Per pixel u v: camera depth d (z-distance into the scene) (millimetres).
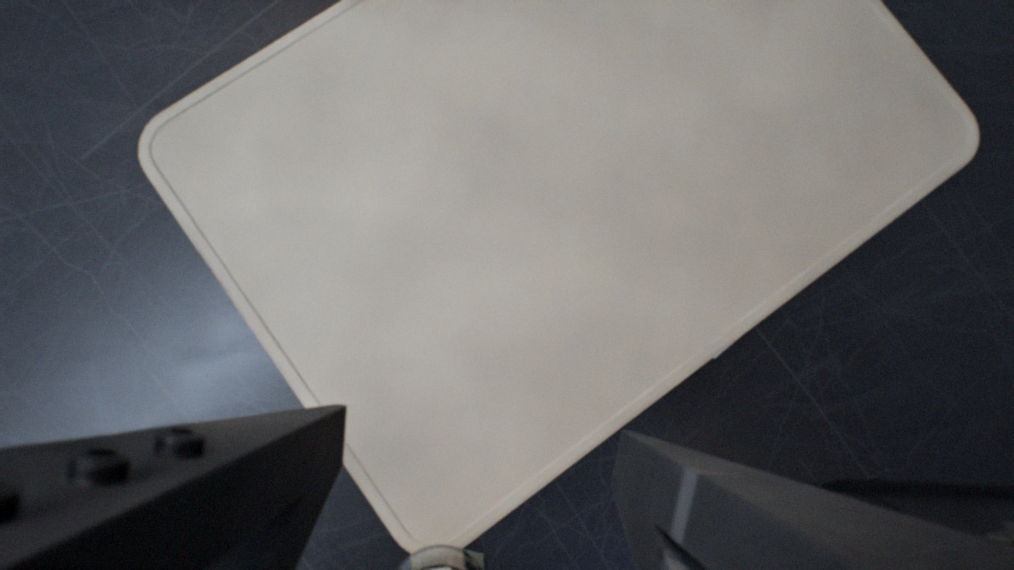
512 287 338
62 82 342
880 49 368
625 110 355
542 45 358
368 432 324
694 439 334
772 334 344
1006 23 377
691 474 83
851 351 345
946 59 371
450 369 331
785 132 358
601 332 338
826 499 73
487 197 344
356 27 353
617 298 341
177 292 330
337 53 351
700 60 361
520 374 332
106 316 327
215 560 65
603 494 328
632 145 352
